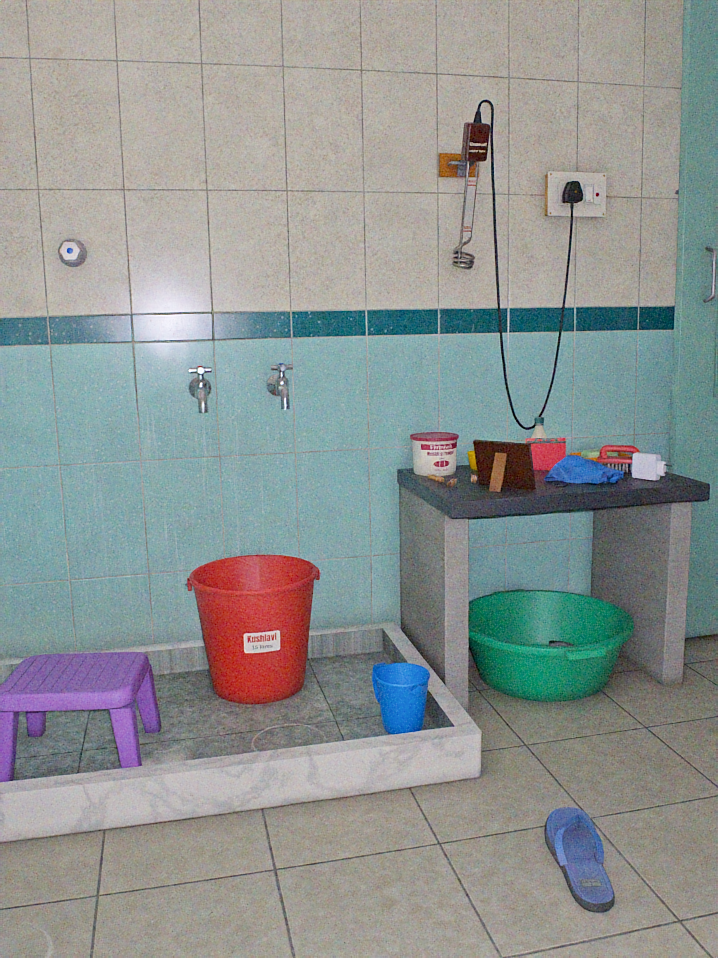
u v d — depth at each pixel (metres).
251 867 1.471
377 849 1.516
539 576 2.483
